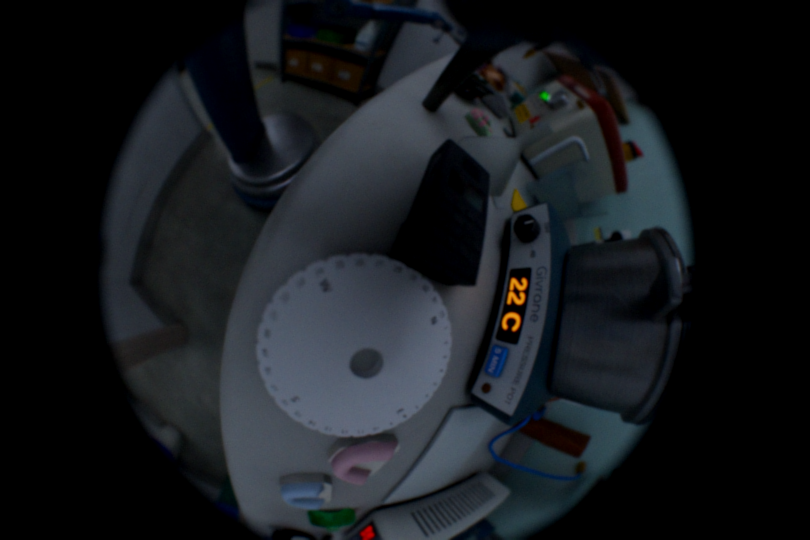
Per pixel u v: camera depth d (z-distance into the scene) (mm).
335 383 89
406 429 114
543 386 97
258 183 556
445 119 173
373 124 127
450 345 127
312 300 90
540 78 408
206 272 585
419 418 121
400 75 879
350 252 111
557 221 127
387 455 80
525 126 244
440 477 116
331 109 970
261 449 57
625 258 53
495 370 116
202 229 575
